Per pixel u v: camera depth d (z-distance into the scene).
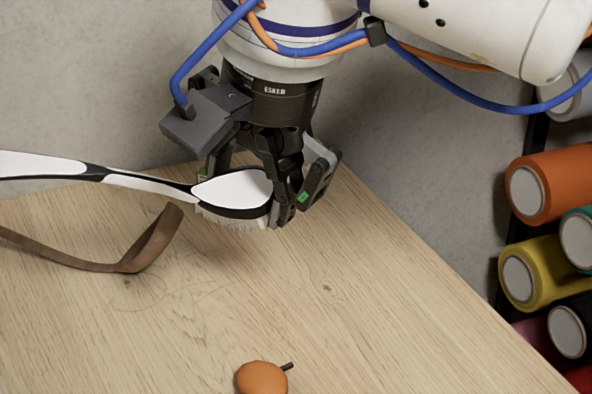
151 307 0.850
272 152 0.651
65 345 0.799
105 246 0.938
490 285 1.522
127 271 0.877
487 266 1.493
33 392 0.747
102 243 0.943
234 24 0.511
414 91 1.229
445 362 0.792
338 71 1.155
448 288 0.888
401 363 0.789
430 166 1.316
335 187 1.057
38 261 0.911
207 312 0.845
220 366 0.780
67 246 0.936
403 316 0.847
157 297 0.864
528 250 1.334
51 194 1.028
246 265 0.914
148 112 1.064
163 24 1.015
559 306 1.262
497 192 1.409
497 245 1.476
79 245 0.938
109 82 1.022
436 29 0.491
